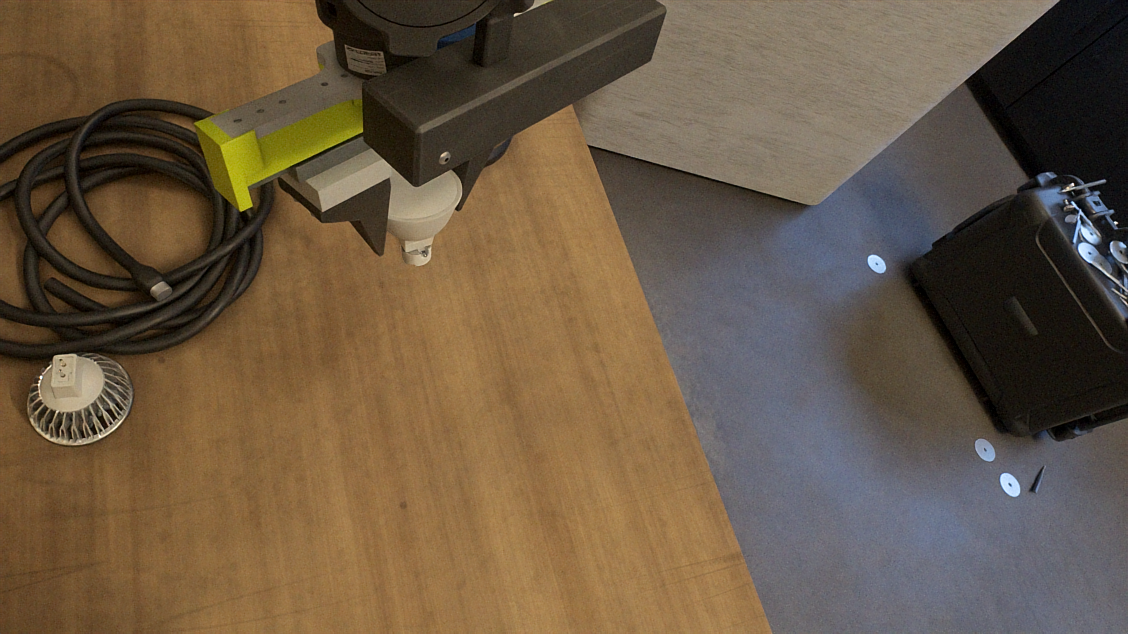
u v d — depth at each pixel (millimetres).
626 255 530
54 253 414
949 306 1783
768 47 1475
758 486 1496
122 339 399
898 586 1468
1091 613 1551
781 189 1841
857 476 1566
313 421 418
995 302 1676
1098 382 1505
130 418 394
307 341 439
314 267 463
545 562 413
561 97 272
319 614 372
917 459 1626
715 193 1858
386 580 388
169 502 379
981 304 1707
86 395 366
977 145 2230
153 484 381
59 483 371
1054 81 2106
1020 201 1595
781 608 1386
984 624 1476
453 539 406
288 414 416
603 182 1781
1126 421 1841
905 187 2053
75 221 438
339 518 396
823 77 1523
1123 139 1962
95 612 349
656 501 447
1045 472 1699
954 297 1765
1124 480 1747
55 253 414
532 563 411
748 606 430
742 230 1821
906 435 1650
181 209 459
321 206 314
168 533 373
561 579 410
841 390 1664
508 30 244
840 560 1464
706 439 1517
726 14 1421
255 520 386
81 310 415
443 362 455
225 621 361
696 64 1534
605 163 1812
